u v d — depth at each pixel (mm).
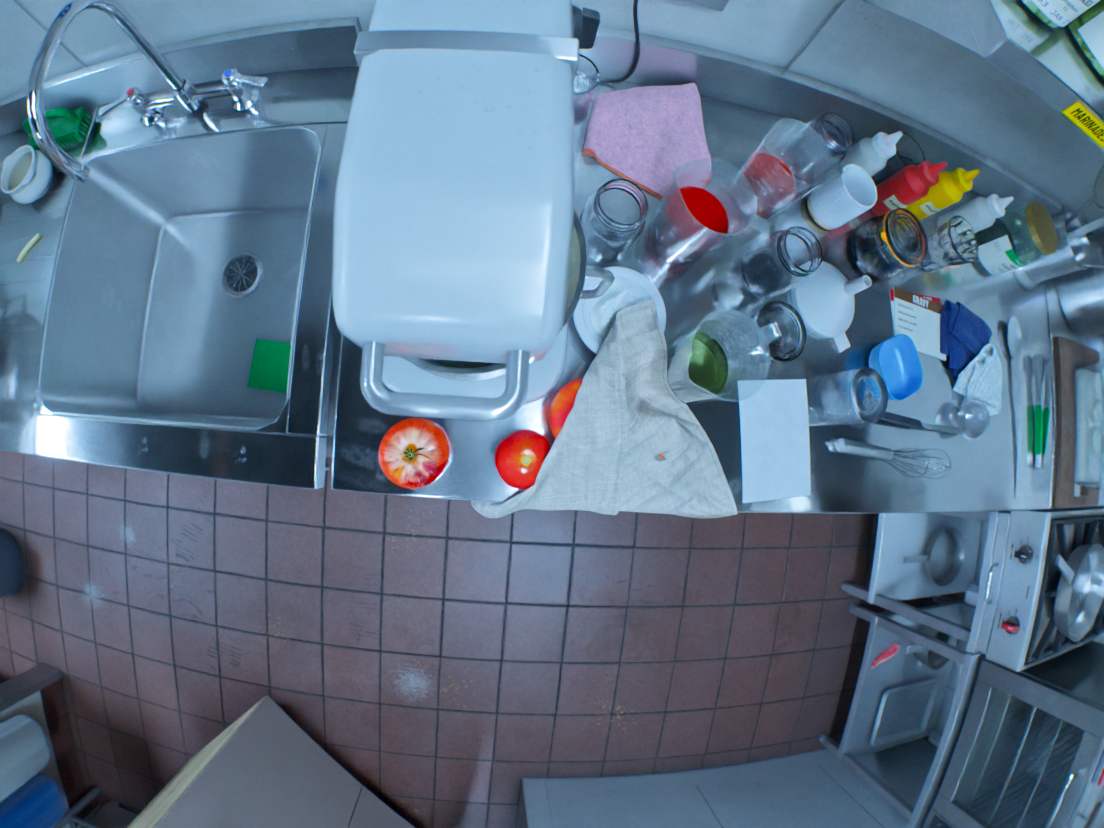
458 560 1592
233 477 698
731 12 528
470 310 285
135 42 506
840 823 1112
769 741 1577
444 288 280
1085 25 160
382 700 1582
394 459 645
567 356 701
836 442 684
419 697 1583
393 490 698
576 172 706
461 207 265
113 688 1581
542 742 1579
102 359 872
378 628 1588
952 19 269
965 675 934
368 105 264
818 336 702
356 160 263
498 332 292
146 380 1001
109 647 1585
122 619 1587
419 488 698
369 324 292
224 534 1593
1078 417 676
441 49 266
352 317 289
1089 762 440
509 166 262
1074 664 687
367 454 698
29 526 1593
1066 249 548
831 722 1577
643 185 701
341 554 1593
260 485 1596
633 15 553
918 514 1393
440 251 274
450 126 263
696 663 1584
